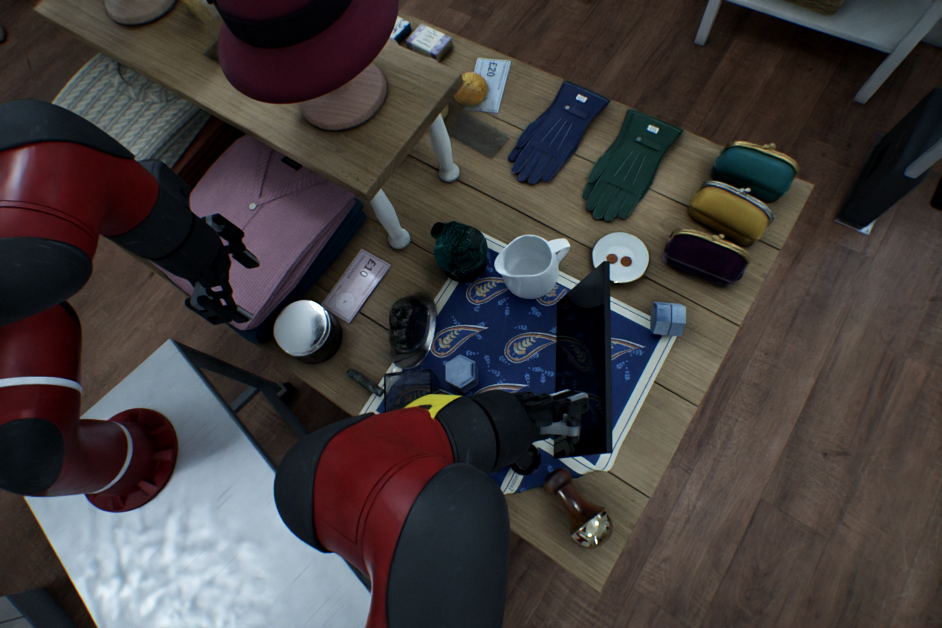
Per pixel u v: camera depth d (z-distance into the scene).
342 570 0.944
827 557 1.385
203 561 0.977
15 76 2.391
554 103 1.034
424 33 1.111
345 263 0.969
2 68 2.418
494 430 0.461
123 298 1.914
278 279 0.856
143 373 1.126
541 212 0.960
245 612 0.938
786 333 1.599
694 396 0.817
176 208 0.565
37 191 0.418
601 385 0.676
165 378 1.116
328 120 0.750
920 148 1.470
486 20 2.186
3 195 0.407
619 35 2.077
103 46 0.883
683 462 1.506
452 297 0.921
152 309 1.884
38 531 1.650
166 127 0.904
